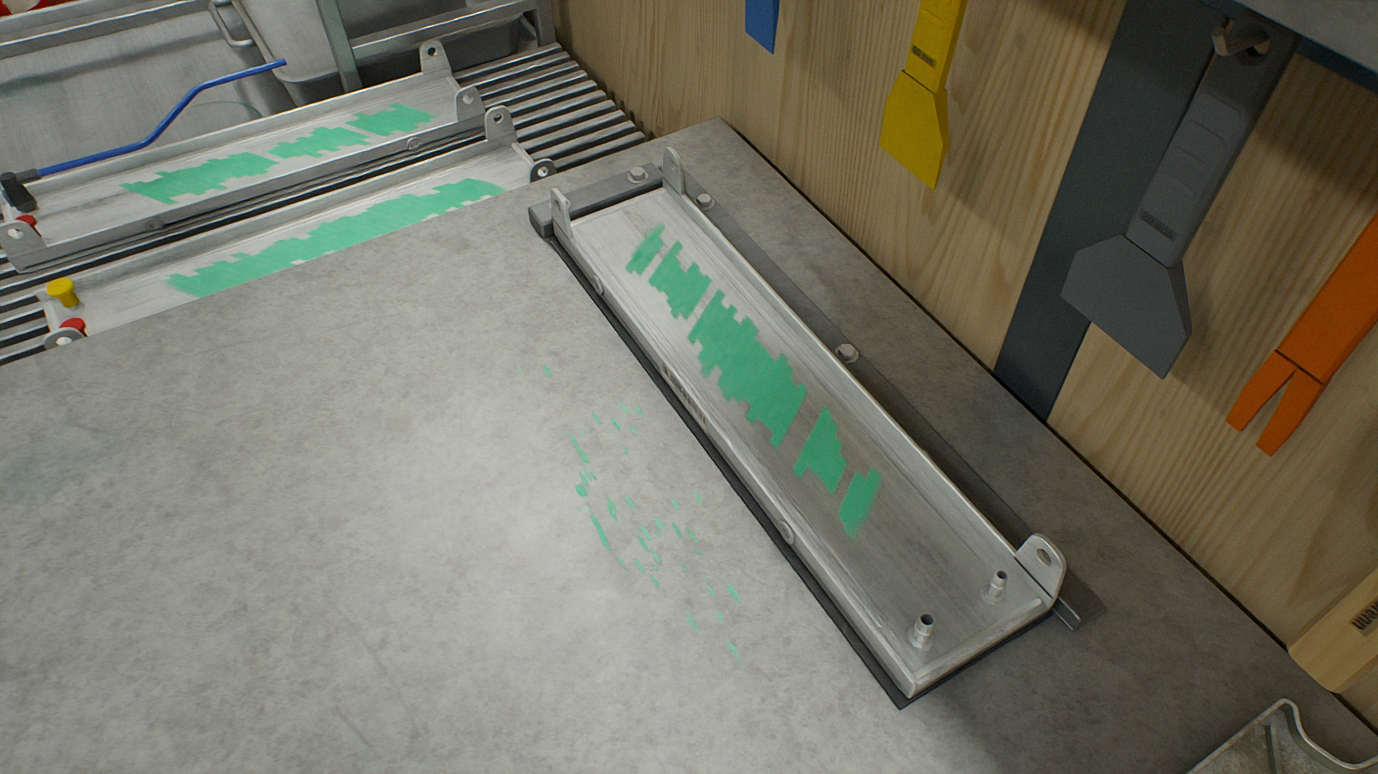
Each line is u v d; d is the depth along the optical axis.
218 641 0.631
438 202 1.054
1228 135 0.465
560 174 0.940
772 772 0.575
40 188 1.058
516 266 0.857
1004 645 0.626
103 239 1.012
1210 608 0.642
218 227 1.057
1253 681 0.611
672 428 0.740
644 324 0.792
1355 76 0.451
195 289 0.967
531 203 0.912
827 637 0.629
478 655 0.623
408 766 0.579
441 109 1.164
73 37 1.365
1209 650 0.624
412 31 1.178
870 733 0.590
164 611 0.645
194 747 0.588
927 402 0.755
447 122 1.124
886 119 0.686
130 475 0.715
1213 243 0.566
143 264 0.984
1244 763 0.559
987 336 0.781
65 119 1.317
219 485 0.709
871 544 0.659
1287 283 0.536
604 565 0.664
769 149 0.966
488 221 0.896
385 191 1.065
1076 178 0.633
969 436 0.733
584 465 0.718
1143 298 0.547
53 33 1.351
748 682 0.610
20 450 0.730
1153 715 0.597
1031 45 0.624
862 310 0.819
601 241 0.858
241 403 0.758
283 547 0.675
